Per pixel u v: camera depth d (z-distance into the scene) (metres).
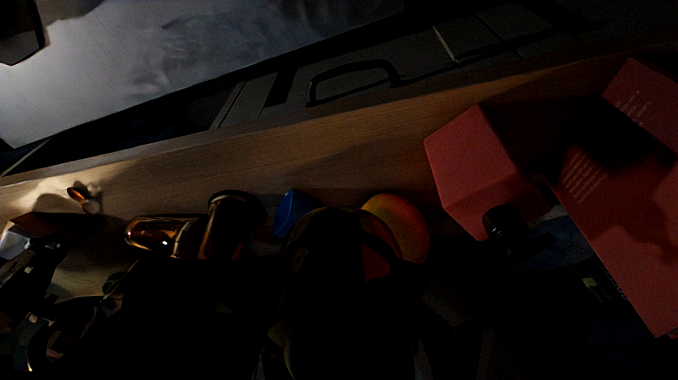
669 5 0.405
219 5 0.471
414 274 0.113
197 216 0.525
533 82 0.335
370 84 0.455
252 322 0.107
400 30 0.615
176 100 0.841
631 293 0.288
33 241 0.482
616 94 0.322
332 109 0.385
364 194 0.468
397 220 0.393
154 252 0.480
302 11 0.471
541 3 0.524
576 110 0.355
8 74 0.569
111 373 0.050
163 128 0.851
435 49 0.503
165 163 0.444
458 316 0.081
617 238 0.306
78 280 0.710
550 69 0.324
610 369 0.056
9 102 0.611
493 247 0.496
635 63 0.304
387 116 0.373
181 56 0.529
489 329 0.067
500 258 0.504
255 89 0.568
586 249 0.452
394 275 0.137
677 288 0.251
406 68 0.480
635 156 0.296
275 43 0.506
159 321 0.063
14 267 0.464
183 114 0.871
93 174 0.467
